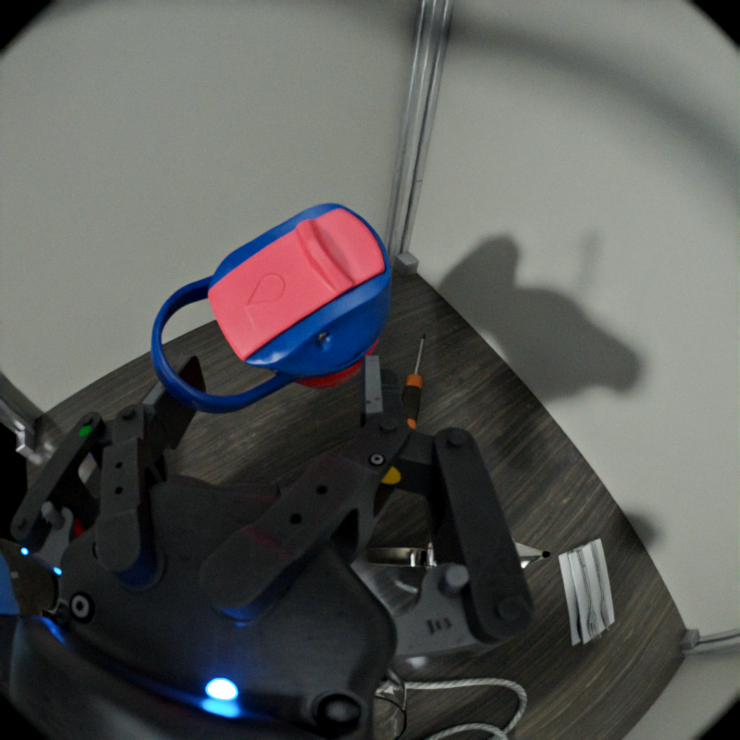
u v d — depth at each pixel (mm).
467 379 544
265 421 470
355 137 436
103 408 442
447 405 513
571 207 326
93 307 377
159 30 136
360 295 106
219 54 217
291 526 57
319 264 97
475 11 219
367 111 403
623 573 350
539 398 529
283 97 321
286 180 440
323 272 99
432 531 83
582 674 251
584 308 381
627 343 337
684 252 214
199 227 415
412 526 403
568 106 240
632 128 190
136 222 339
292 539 54
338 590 51
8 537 642
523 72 253
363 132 434
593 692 222
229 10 163
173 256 422
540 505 425
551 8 139
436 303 641
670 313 262
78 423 80
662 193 205
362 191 537
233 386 497
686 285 228
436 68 340
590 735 153
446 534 70
